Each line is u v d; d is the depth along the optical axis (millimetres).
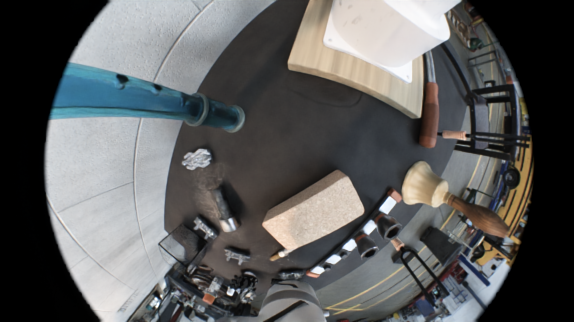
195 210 186
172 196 186
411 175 137
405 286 1875
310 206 131
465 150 437
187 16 70
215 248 208
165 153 241
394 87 103
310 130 143
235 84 134
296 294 94
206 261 230
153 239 315
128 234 165
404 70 91
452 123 112
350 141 142
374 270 1536
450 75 86
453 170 1004
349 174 152
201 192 175
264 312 69
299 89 132
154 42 63
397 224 114
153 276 368
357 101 130
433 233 1094
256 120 144
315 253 189
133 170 154
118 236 123
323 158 150
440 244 861
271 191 164
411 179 136
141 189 197
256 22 107
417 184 127
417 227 1273
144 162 181
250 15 150
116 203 118
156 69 100
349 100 131
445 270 1741
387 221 126
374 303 2125
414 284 1907
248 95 137
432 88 91
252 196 168
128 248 162
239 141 152
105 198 86
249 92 136
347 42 91
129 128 110
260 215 175
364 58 96
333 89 129
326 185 130
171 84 148
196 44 128
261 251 195
